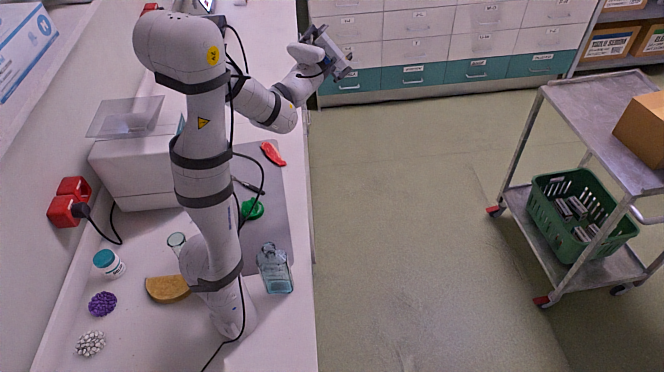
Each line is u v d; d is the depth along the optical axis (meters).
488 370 1.780
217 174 0.667
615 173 1.375
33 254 0.973
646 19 2.885
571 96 1.655
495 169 2.557
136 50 0.563
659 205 2.325
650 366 1.766
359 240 2.249
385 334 1.901
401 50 2.676
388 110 2.984
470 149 2.683
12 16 0.775
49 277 1.020
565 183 2.048
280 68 1.785
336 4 2.400
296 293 1.078
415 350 1.848
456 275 2.086
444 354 1.832
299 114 1.570
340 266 2.147
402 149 2.709
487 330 1.895
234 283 0.879
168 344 1.003
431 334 1.893
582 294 1.993
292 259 1.144
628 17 2.716
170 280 1.085
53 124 1.093
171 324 1.036
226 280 0.788
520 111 2.916
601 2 2.619
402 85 2.877
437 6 2.482
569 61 2.864
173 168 0.660
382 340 1.883
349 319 1.956
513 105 2.964
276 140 1.473
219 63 0.587
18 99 0.713
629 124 1.421
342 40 2.585
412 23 2.546
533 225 2.029
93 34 1.341
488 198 2.407
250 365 0.962
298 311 1.045
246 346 0.991
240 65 1.814
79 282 1.092
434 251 2.184
